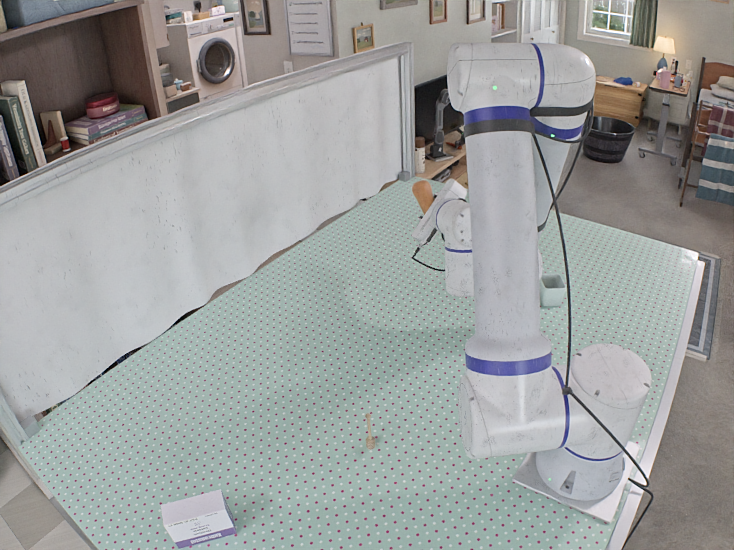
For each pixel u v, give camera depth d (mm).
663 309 1499
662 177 4467
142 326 1454
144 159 1318
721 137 3498
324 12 2682
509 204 853
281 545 952
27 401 1210
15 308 1113
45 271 1154
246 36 3089
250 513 1015
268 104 1625
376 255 1833
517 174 849
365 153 2123
